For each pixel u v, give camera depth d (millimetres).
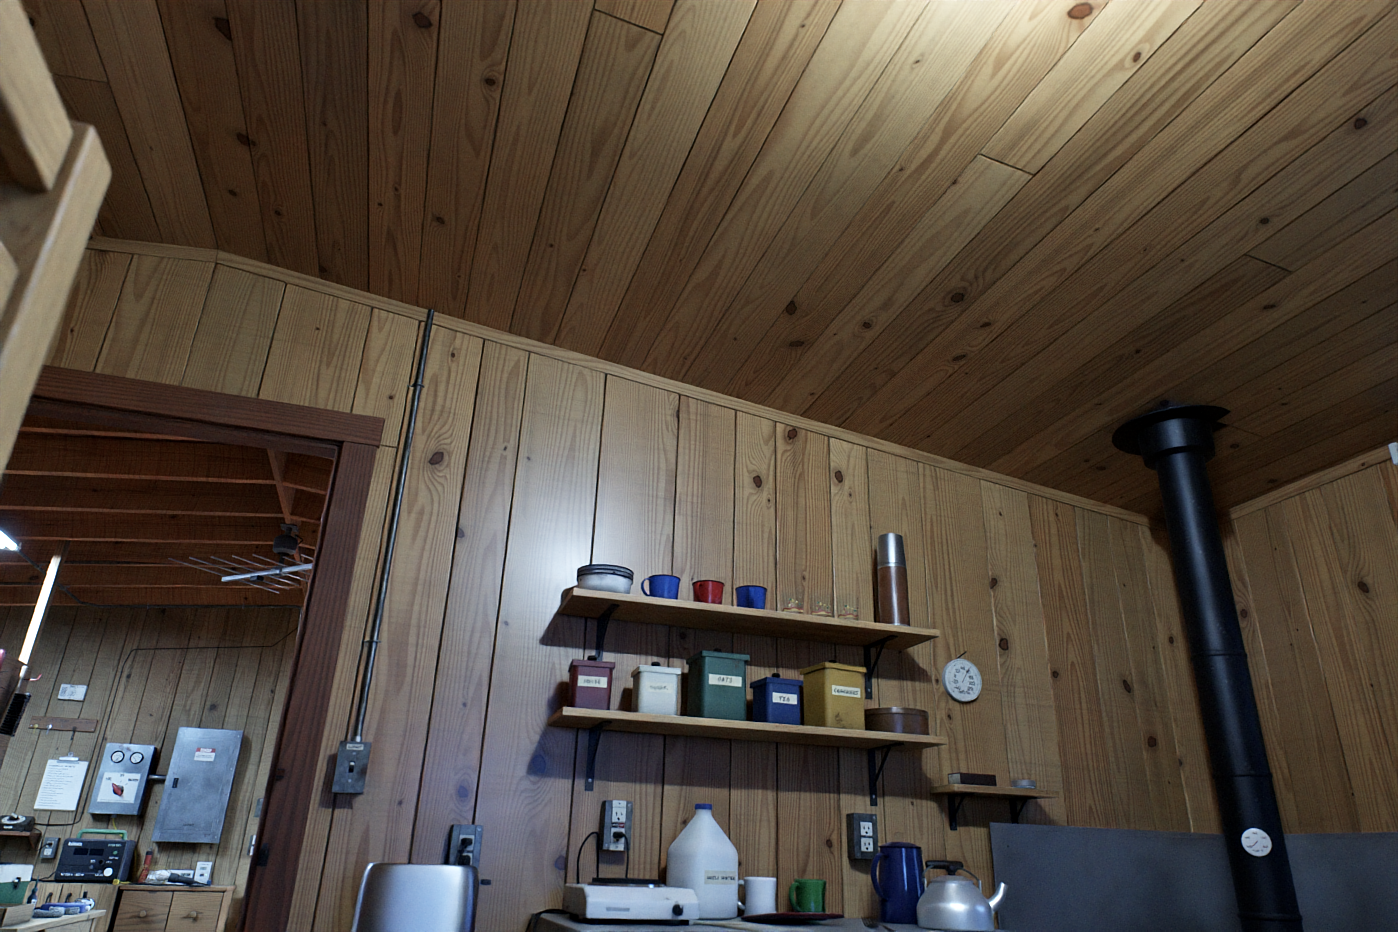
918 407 2794
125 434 3601
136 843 5620
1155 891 2671
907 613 2637
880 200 2024
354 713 2214
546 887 2203
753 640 2610
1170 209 1934
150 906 5188
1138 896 2647
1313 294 2109
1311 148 1748
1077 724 2844
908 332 2453
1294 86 1632
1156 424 2662
